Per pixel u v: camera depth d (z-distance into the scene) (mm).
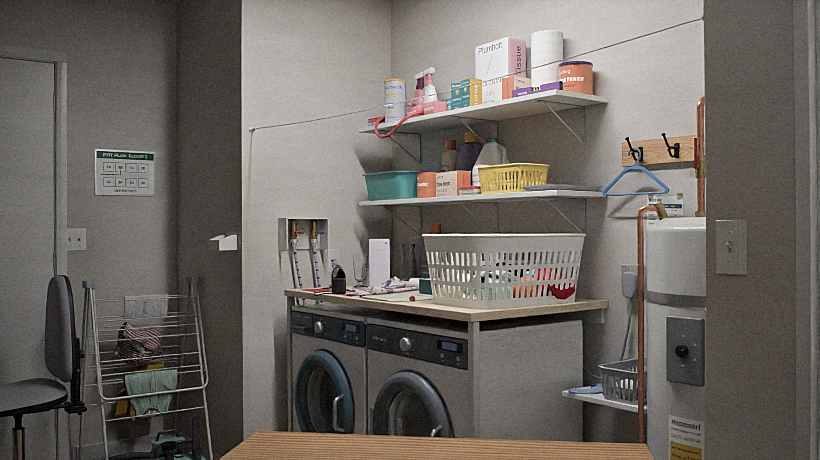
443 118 3303
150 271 4112
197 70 3958
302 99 3713
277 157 3631
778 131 1508
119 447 3994
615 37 2867
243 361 3521
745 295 1566
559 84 2780
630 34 2812
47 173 3802
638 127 2787
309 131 3735
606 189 2831
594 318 2922
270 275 3606
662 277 2129
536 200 3197
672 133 2672
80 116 3898
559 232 3096
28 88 3750
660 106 2711
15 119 3714
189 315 3825
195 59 3980
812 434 1462
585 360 2988
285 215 3655
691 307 2042
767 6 1524
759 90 1540
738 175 1577
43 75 3792
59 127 3824
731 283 1591
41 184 3785
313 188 3747
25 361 3736
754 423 1549
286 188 3659
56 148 3817
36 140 3772
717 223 1611
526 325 2701
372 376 2968
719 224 1607
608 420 2898
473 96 3135
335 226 3822
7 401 3044
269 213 3604
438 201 3264
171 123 4185
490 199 3076
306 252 3722
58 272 3819
